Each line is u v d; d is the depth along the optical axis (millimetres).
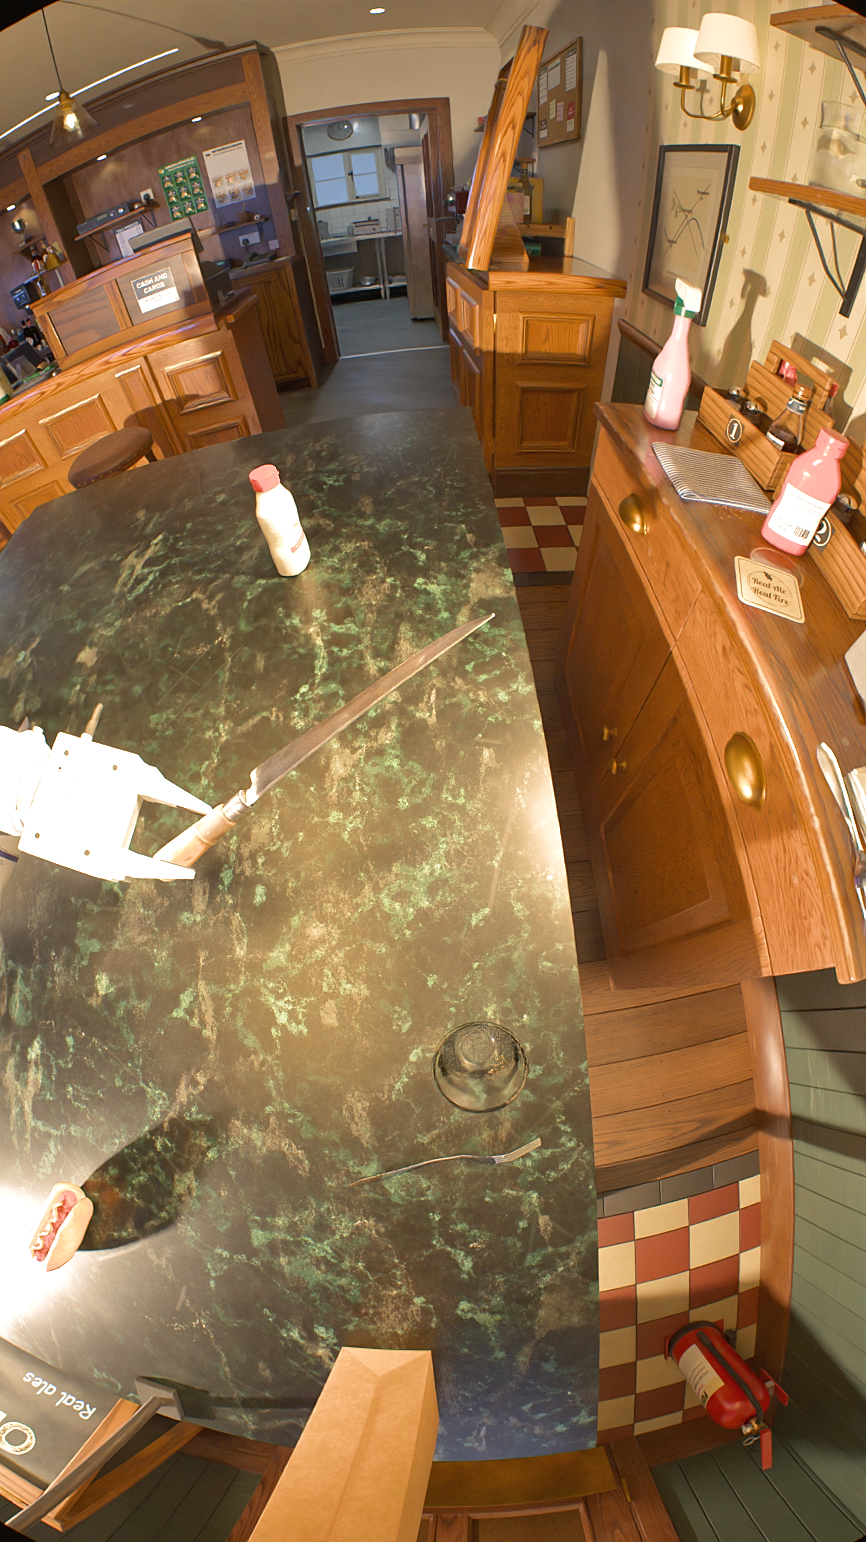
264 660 669
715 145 382
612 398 1482
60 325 940
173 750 614
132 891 531
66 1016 461
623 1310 751
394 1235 362
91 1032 454
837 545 481
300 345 2476
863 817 371
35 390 1085
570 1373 266
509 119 554
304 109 1113
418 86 1039
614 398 1465
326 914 514
